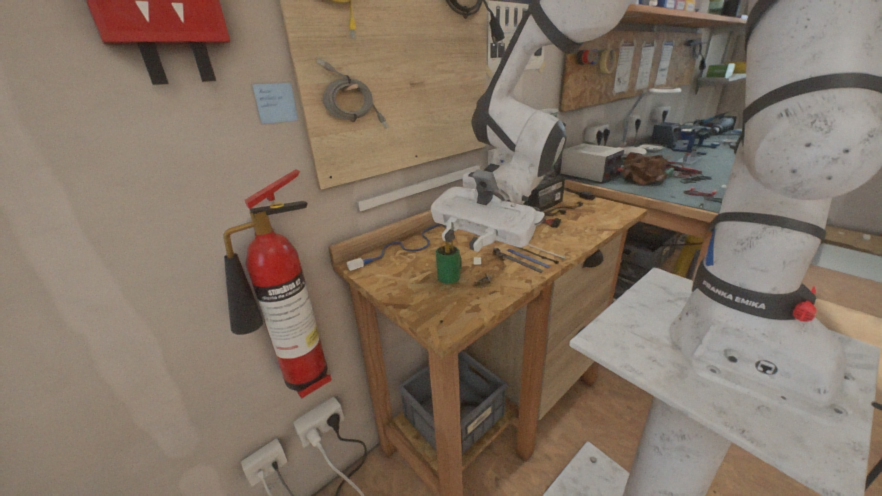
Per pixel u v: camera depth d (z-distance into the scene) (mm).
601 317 650
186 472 850
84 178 581
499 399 1135
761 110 391
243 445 931
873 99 335
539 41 566
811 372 457
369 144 892
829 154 335
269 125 741
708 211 1131
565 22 522
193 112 650
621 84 1673
